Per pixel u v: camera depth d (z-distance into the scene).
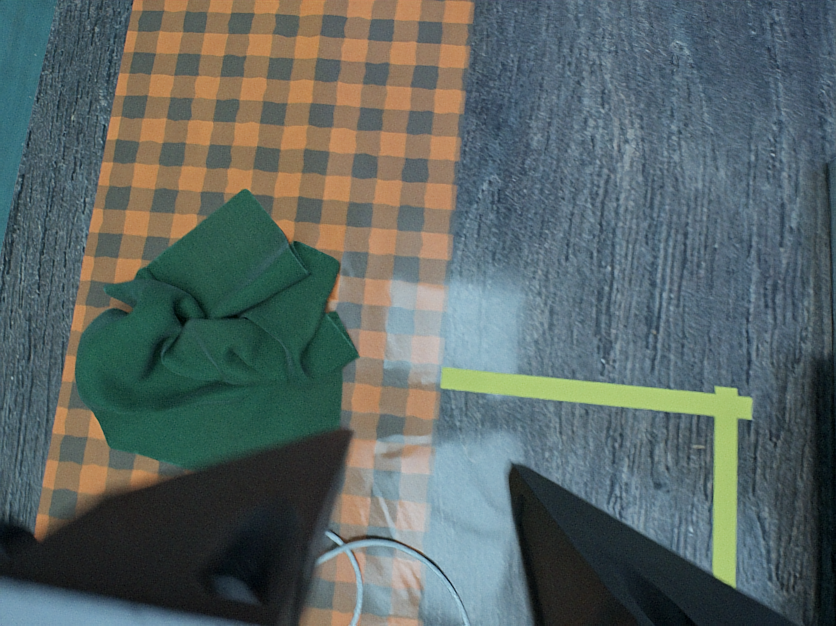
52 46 0.282
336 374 0.244
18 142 0.431
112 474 0.244
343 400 0.244
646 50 0.264
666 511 0.231
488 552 0.232
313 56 0.270
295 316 0.235
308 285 0.243
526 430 0.239
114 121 0.272
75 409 0.250
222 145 0.266
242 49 0.274
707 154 0.254
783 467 0.231
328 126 0.264
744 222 0.248
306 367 0.234
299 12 0.276
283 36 0.274
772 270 0.244
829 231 0.246
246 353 0.226
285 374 0.236
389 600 0.230
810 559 0.224
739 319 0.242
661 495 0.232
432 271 0.251
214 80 0.272
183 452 0.242
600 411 0.238
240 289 0.228
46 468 0.246
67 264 0.262
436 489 0.237
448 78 0.266
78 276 0.261
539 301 0.247
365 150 0.262
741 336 0.240
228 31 0.276
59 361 0.254
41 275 0.262
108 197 0.265
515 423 0.240
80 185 0.268
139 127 0.270
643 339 0.242
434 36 0.270
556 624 0.066
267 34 0.274
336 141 0.263
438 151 0.260
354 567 0.230
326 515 0.060
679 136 0.256
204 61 0.274
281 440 0.240
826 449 0.231
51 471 0.246
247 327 0.228
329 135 0.263
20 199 0.269
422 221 0.255
